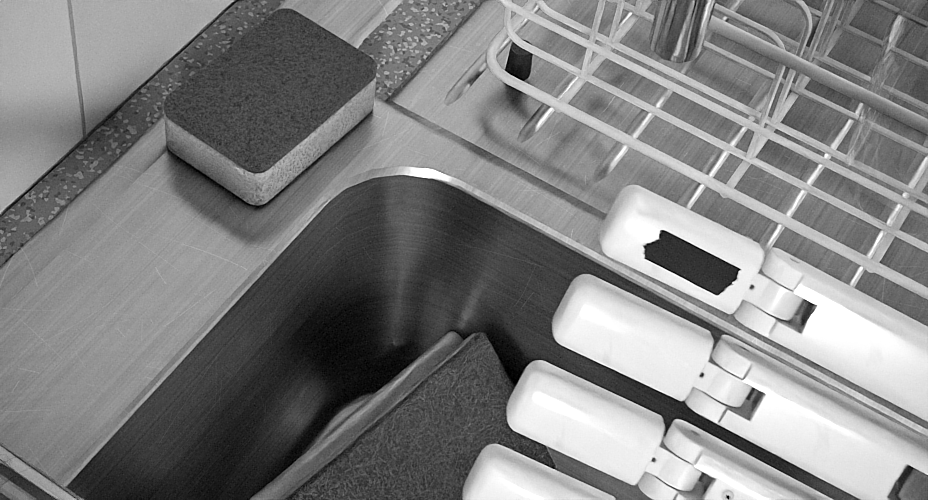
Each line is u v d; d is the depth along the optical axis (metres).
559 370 0.330
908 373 0.317
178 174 0.820
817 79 0.735
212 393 0.799
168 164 0.823
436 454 0.859
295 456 0.925
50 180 0.813
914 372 0.316
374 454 0.837
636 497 0.910
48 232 0.788
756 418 0.323
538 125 0.870
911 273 0.834
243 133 0.797
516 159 0.856
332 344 0.905
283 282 0.816
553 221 0.824
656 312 0.323
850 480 0.323
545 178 0.850
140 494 0.777
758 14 0.942
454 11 0.914
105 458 0.731
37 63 0.762
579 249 0.817
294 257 0.815
